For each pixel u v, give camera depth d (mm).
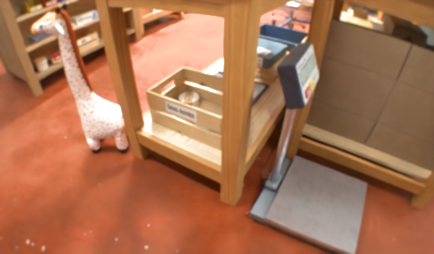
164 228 887
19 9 1379
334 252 790
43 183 998
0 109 1460
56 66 1668
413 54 684
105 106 1065
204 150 957
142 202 970
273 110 1167
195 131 965
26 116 1394
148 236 857
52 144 1201
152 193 1007
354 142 1069
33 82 1514
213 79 1094
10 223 817
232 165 815
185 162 963
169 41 2331
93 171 1078
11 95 1609
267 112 1154
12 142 1197
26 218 848
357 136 1045
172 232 876
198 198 998
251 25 511
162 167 1118
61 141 1223
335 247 754
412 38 1137
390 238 836
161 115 1019
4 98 1577
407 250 787
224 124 721
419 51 666
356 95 917
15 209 872
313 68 686
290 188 947
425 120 803
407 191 1012
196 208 962
